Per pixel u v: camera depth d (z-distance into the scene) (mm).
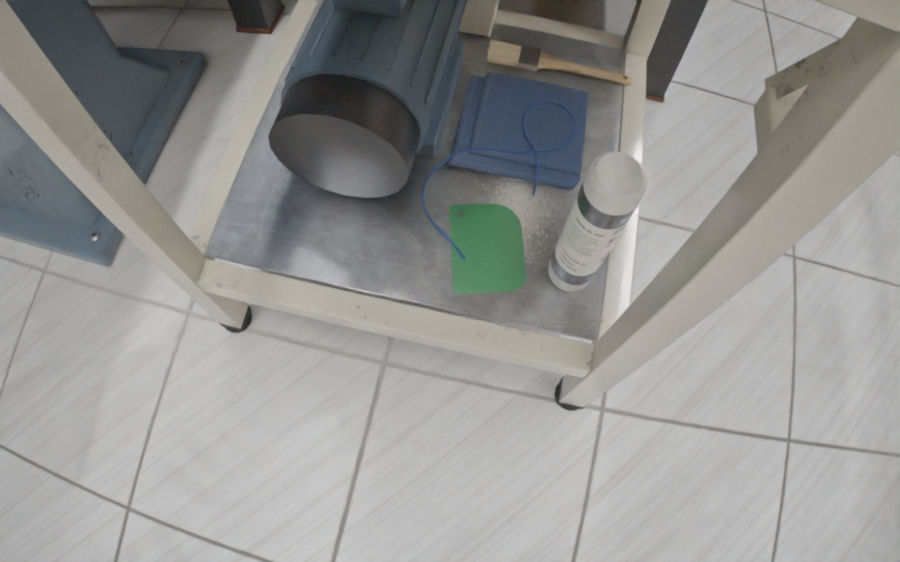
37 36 729
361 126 573
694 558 769
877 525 762
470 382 886
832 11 1222
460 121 789
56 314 930
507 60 827
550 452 841
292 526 803
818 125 231
